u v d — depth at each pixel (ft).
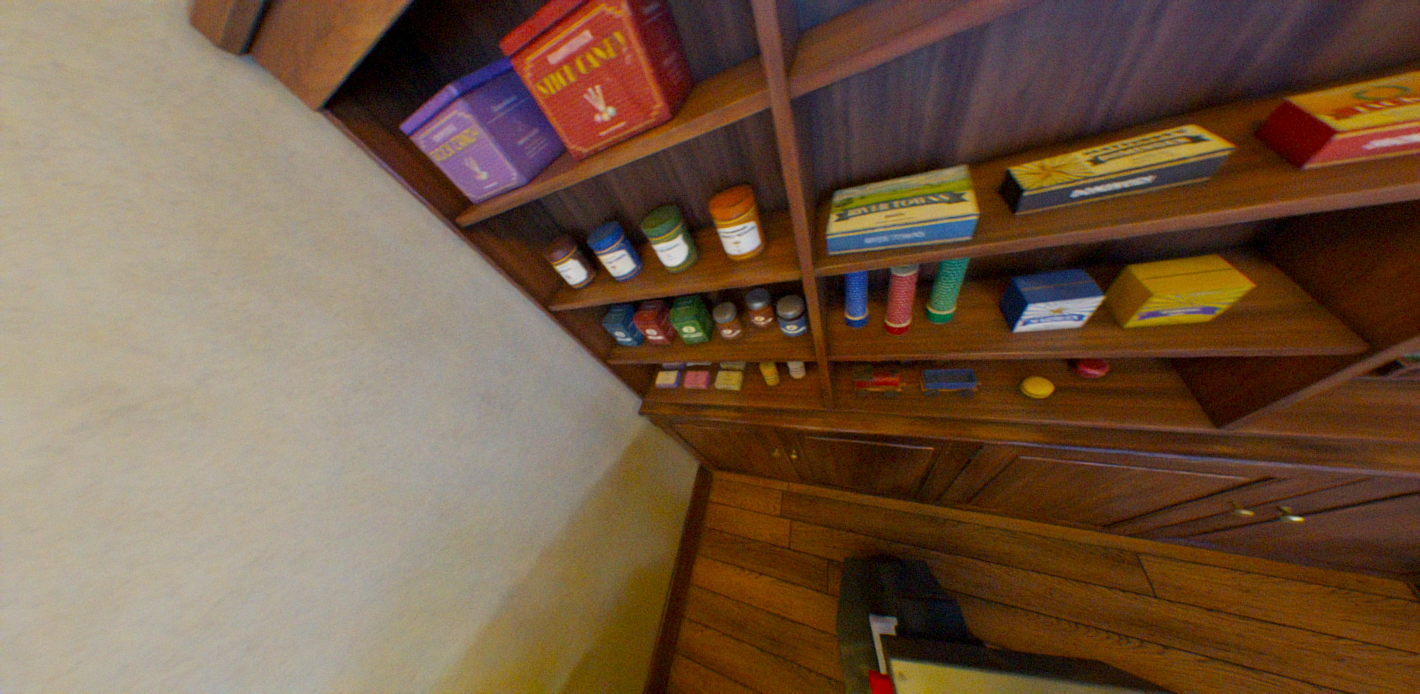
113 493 1.230
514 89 1.834
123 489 1.247
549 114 1.557
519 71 1.431
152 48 1.327
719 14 1.569
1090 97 1.494
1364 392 1.880
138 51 1.300
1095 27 1.327
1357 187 1.030
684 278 2.263
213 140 1.448
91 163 1.213
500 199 1.976
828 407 3.057
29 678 1.097
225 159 1.475
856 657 3.647
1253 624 3.128
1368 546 2.476
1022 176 1.444
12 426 1.086
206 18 1.335
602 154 1.604
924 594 2.008
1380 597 2.967
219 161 1.460
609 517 3.680
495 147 1.772
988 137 1.705
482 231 2.380
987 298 2.237
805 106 1.670
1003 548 4.102
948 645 1.101
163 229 1.336
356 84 1.788
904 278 1.924
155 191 1.323
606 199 2.634
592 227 2.926
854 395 3.072
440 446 2.204
